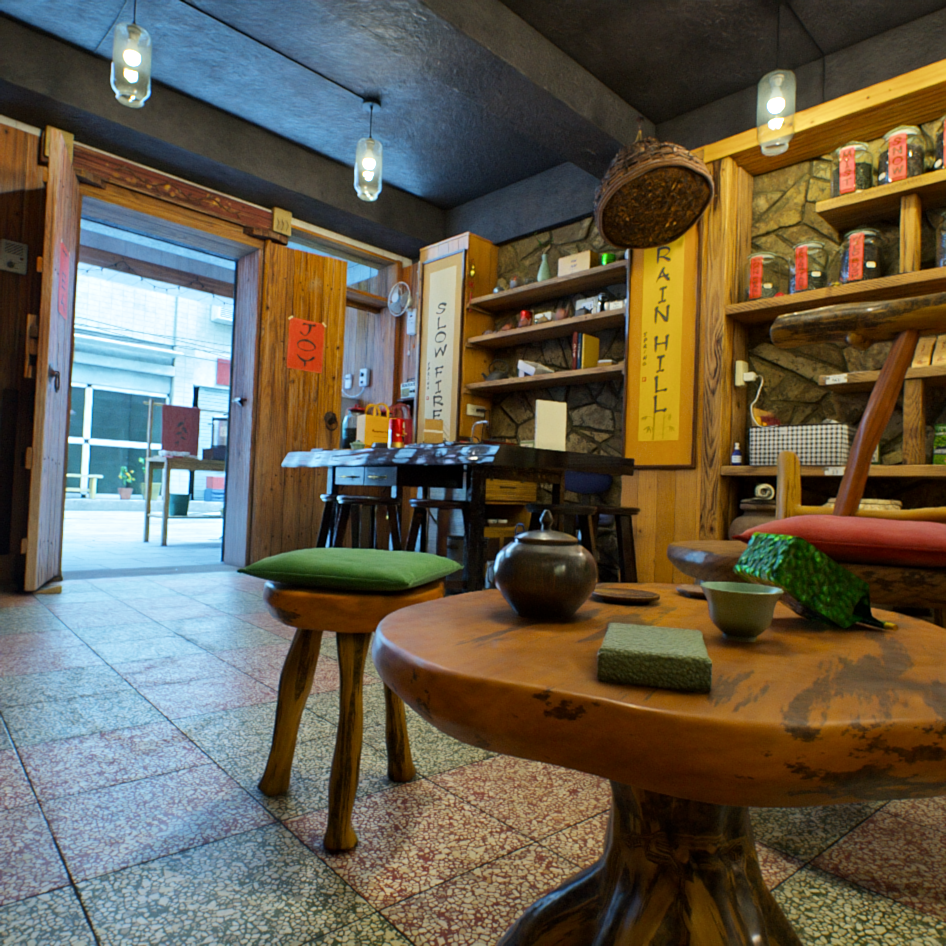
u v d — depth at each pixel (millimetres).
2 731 1461
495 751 439
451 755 1425
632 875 629
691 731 361
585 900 668
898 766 365
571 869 1005
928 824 1196
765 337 3461
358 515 3709
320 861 1000
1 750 1359
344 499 3080
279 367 4539
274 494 4521
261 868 976
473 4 2854
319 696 1795
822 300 3012
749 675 457
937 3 2888
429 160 4425
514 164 4434
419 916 880
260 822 1109
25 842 1021
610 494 4068
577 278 4017
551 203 4441
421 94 3695
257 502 4452
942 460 2721
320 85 3649
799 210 3355
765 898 625
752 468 3168
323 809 1163
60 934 818
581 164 3898
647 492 3561
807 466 2993
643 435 3582
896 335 1450
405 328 5332
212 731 1510
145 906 878
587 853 1052
